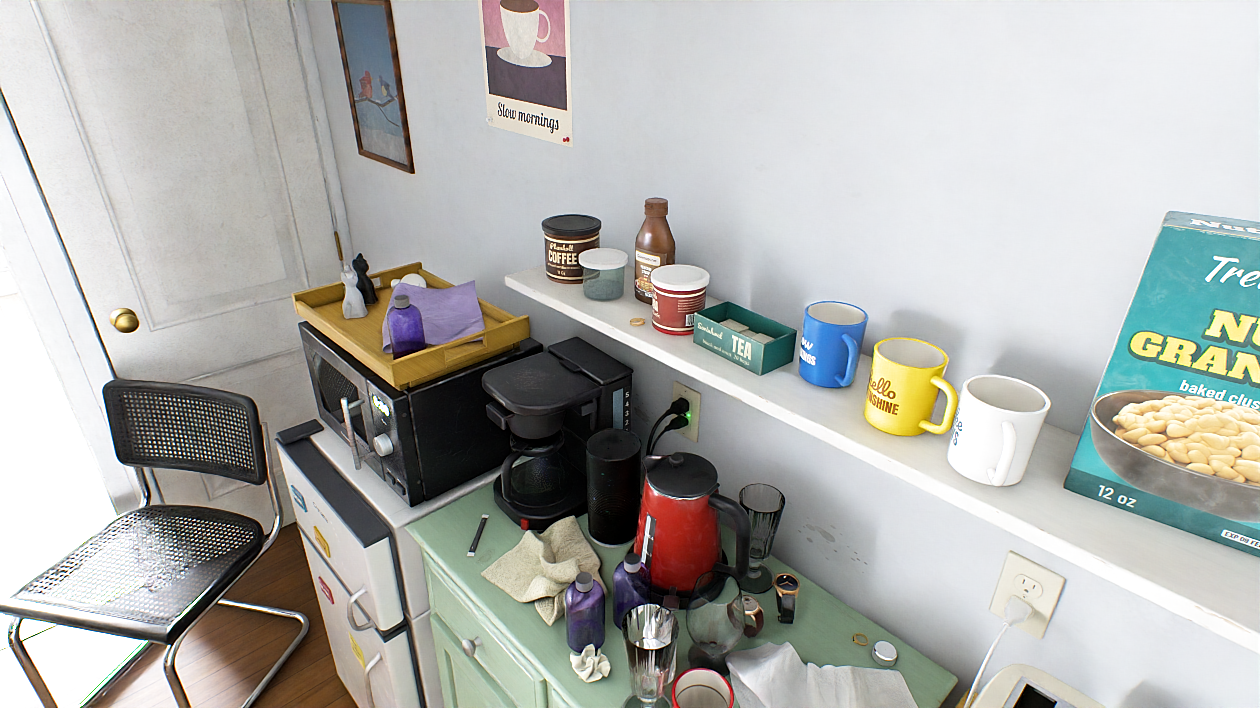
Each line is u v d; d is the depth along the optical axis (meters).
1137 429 0.685
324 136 2.210
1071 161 0.762
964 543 1.005
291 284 2.327
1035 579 0.938
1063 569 0.911
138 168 1.935
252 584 2.373
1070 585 0.911
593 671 1.058
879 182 0.927
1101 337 0.794
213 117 2.012
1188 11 0.660
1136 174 0.725
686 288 1.034
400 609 1.459
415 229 1.994
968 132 0.828
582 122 1.324
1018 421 0.708
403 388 1.308
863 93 0.906
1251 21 0.633
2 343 3.934
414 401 1.313
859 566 1.163
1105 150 0.737
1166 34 0.675
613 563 1.261
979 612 1.023
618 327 1.099
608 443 1.305
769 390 0.928
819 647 1.106
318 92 2.155
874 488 1.090
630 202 1.295
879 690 1.033
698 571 1.154
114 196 1.927
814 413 0.879
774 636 1.123
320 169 2.255
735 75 1.040
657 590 1.175
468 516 1.370
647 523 1.148
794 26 0.947
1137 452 0.693
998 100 0.795
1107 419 0.698
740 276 1.154
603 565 1.256
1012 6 0.758
